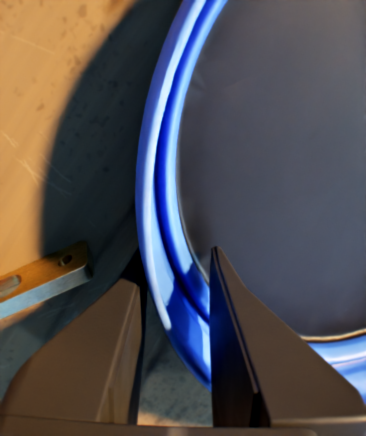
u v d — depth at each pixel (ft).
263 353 0.325
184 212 0.500
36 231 0.483
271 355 0.323
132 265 0.447
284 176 0.496
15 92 0.421
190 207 0.498
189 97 0.449
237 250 0.530
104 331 0.342
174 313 0.477
